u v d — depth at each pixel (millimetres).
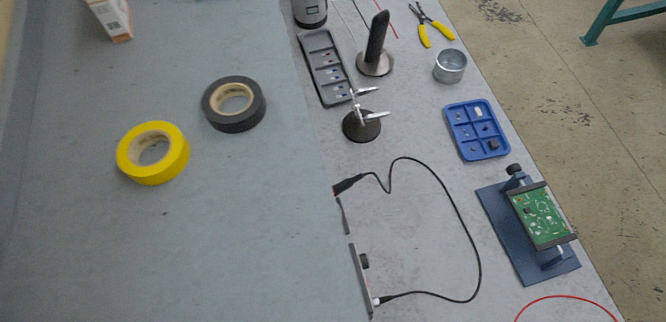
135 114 418
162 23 487
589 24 2310
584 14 2354
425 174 823
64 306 321
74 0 513
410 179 818
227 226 354
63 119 416
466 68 968
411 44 1011
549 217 700
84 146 399
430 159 841
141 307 320
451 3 2407
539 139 1913
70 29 486
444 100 920
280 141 399
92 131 408
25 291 328
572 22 2319
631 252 1630
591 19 2332
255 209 362
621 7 2384
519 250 731
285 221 356
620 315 681
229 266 337
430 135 872
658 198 1751
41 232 353
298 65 980
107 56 461
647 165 1835
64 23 491
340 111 908
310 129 406
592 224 1695
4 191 357
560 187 1785
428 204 789
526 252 729
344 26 1046
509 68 2141
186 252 343
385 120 894
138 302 322
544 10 2371
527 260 722
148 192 372
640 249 1636
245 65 451
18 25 446
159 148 396
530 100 2032
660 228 1681
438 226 766
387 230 763
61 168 386
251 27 481
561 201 1751
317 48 1003
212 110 396
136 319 316
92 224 357
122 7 468
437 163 836
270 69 447
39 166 388
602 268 1600
